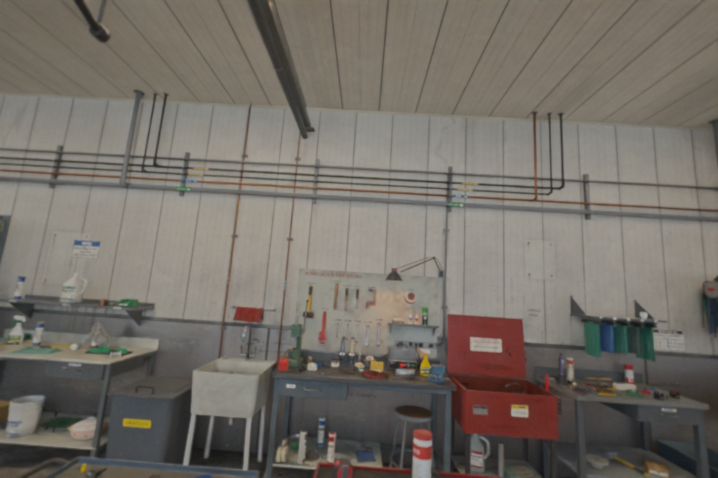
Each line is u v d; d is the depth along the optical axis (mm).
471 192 3635
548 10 2350
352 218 3611
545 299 3440
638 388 3047
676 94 3169
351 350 3211
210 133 3797
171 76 3401
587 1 2261
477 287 3471
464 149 3715
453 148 3719
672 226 3538
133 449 2650
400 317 3403
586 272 3477
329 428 3278
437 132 3752
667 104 3332
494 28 2537
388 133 3760
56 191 3717
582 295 3440
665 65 2804
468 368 3247
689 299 3416
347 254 3549
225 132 3796
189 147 3774
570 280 3467
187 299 3502
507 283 3473
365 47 2821
